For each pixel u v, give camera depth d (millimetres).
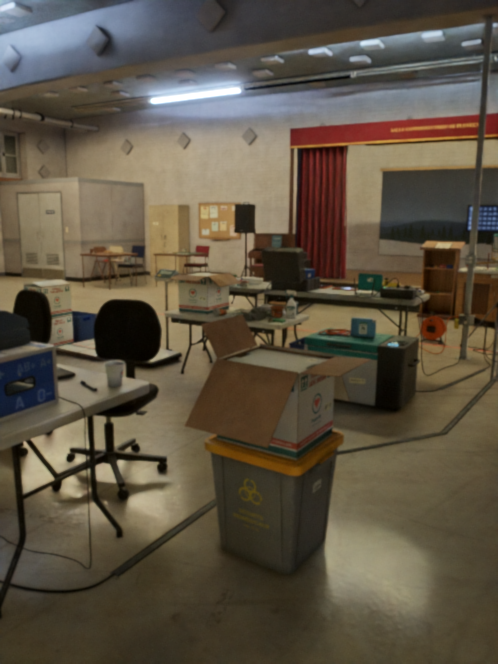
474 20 5370
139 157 14180
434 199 10761
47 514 2681
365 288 5512
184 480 3059
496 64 9537
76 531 2538
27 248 13608
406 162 10926
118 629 1925
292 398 2095
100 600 2073
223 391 2148
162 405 4305
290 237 10002
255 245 12515
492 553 2393
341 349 4351
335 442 2321
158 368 5386
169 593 2120
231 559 2342
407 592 2137
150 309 3147
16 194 13472
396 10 5433
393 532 2558
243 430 2010
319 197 9738
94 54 7405
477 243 10505
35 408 1965
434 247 8197
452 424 3939
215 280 4931
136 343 3186
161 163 13868
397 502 2836
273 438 2172
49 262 13295
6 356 1845
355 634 1913
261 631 1925
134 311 3169
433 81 10428
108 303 3205
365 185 11410
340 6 5697
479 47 8401
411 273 11195
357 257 11750
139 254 12572
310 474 2208
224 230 13248
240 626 1948
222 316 4916
